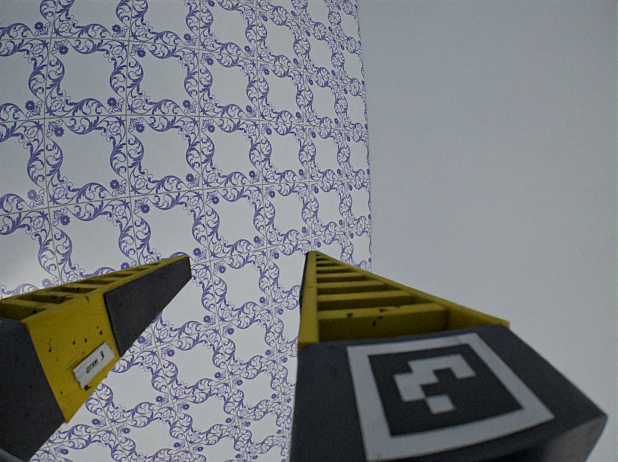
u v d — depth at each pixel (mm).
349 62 420
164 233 263
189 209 278
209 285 300
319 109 385
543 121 275
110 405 227
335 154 415
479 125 336
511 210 325
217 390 314
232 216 313
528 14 249
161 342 266
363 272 79
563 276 284
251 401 350
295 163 366
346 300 58
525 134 295
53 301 60
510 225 329
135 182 239
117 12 197
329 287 67
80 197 206
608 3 169
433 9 337
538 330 311
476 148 345
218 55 277
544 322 305
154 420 259
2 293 161
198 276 291
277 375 377
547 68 254
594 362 252
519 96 289
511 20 267
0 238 160
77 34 177
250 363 345
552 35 237
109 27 196
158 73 238
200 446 299
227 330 319
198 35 257
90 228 214
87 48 187
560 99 253
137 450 243
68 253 202
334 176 418
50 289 66
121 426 233
